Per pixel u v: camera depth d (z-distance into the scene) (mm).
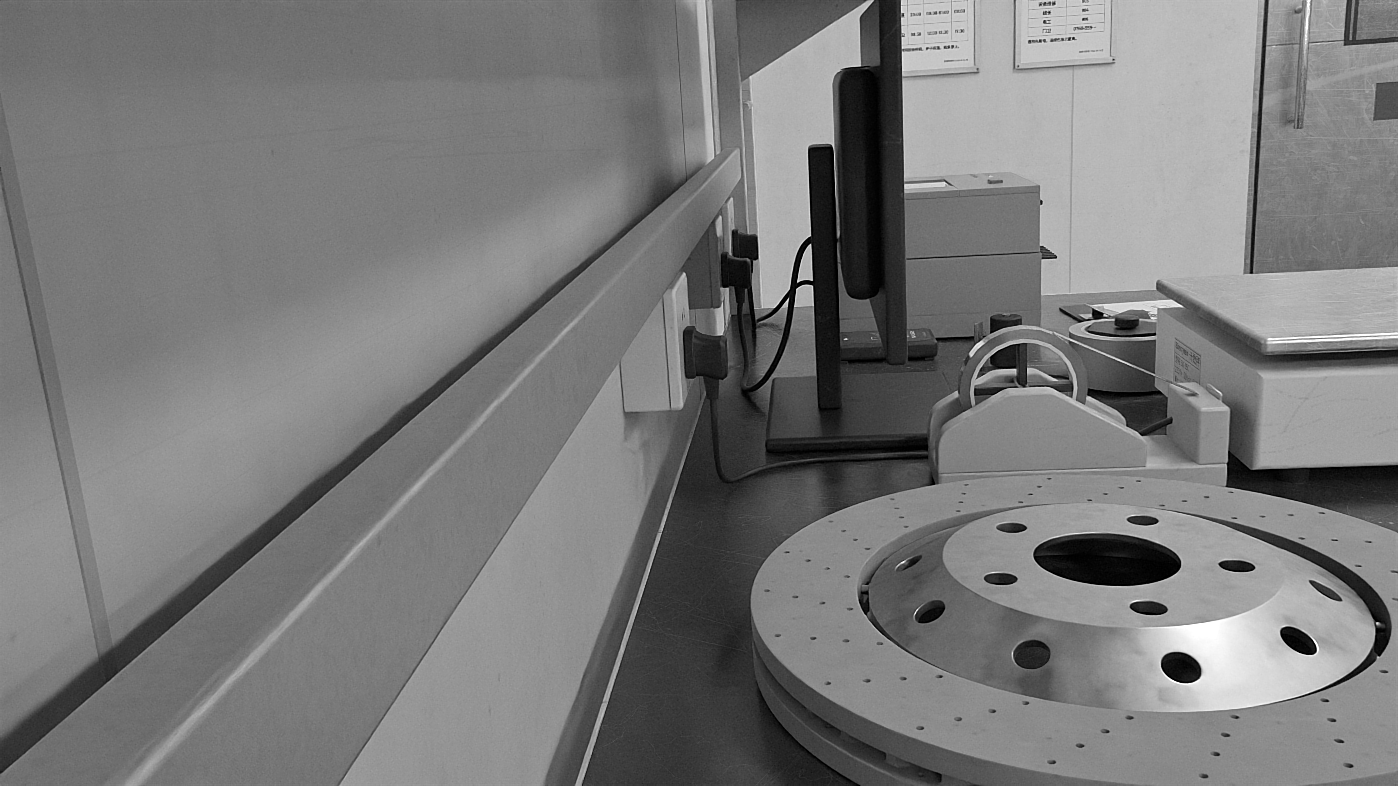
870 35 979
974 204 1348
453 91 470
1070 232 3045
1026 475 863
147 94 253
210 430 273
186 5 270
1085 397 876
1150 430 919
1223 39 2901
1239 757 471
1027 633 559
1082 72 2946
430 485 278
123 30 245
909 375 1182
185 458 262
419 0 433
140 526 244
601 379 502
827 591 646
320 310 336
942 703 524
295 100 325
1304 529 688
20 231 210
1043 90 2965
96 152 234
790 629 604
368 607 237
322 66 344
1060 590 590
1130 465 855
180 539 259
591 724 691
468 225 483
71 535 222
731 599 730
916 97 2994
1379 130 3017
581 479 690
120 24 244
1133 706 518
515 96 570
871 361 1311
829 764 544
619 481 819
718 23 1529
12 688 204
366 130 376
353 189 364
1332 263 3107
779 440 1001
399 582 255
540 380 392
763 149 3058
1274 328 851
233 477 283
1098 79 2947
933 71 2968
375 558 242
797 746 565
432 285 435
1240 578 591
